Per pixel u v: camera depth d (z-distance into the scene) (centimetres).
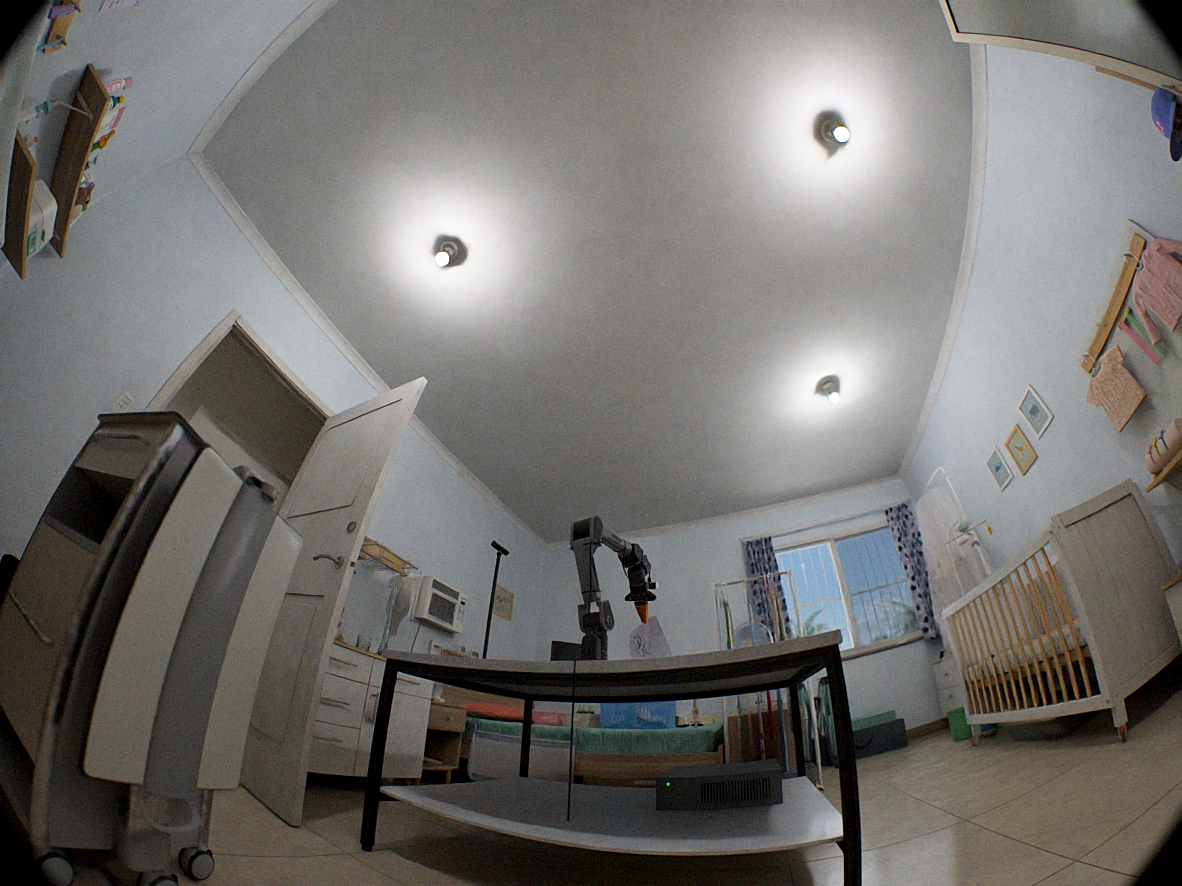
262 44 81.8
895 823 69.8
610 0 98.2
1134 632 41.0
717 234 183.5
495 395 279.5
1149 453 52.3
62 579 23.6
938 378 239.1
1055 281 98.6
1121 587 52.6
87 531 40.6
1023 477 153.4
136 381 103.5
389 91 124.0
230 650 45.7
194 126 98.3
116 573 30.6
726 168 155.8
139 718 23.0
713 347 241.0
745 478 351.5
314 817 75.7
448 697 246.8
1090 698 45.6
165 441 43.0
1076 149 53.5
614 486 365.4
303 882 37.1
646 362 253.1
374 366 257.9
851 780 51.3
